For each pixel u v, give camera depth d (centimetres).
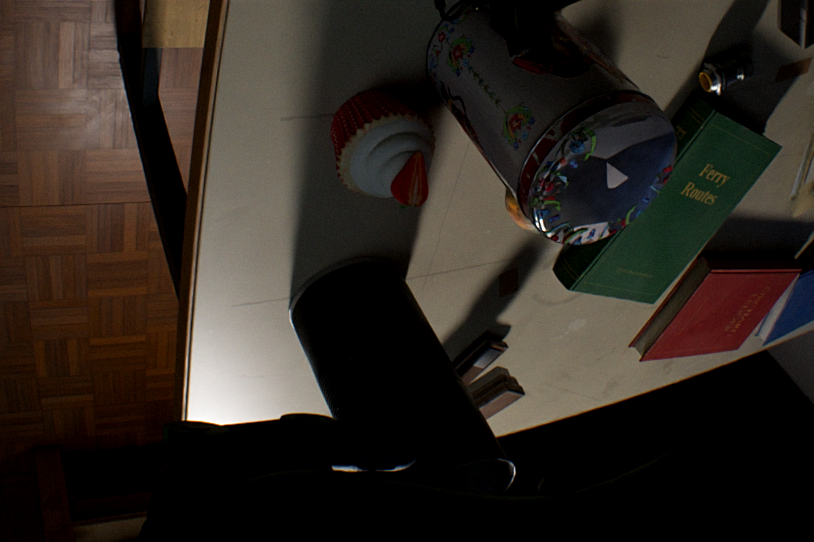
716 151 74.2
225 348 64.7
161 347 169.5
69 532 153.8
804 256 103.6
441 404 54.3
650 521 8.3
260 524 10.5
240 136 54.6
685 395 287.5
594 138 45.6
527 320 80.8
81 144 136.4
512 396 75.1
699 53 70.7
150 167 105.1
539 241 74.5
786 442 8.5
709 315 93.3
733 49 72.6
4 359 152.5
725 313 95.2
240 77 52.3
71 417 169.4
